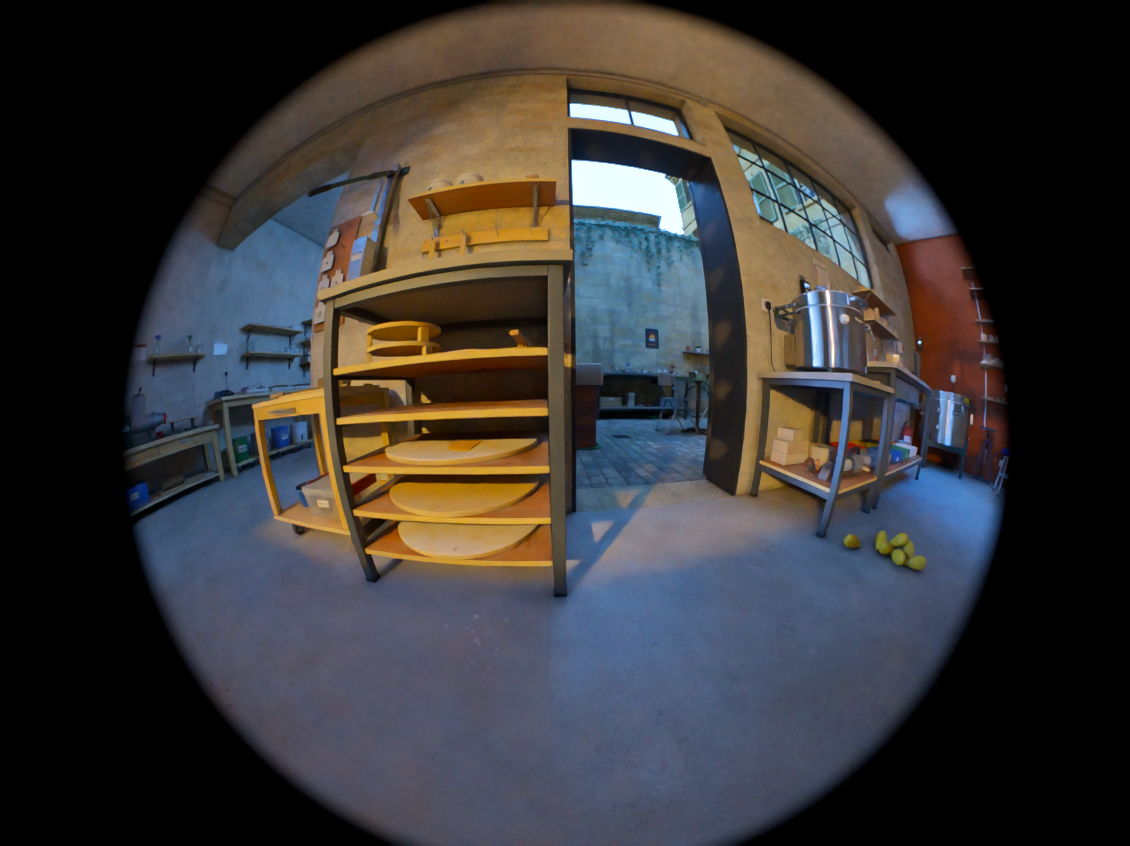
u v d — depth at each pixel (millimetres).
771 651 374
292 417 2481
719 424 1449
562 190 940
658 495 1403
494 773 183
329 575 607
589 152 1041
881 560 465
